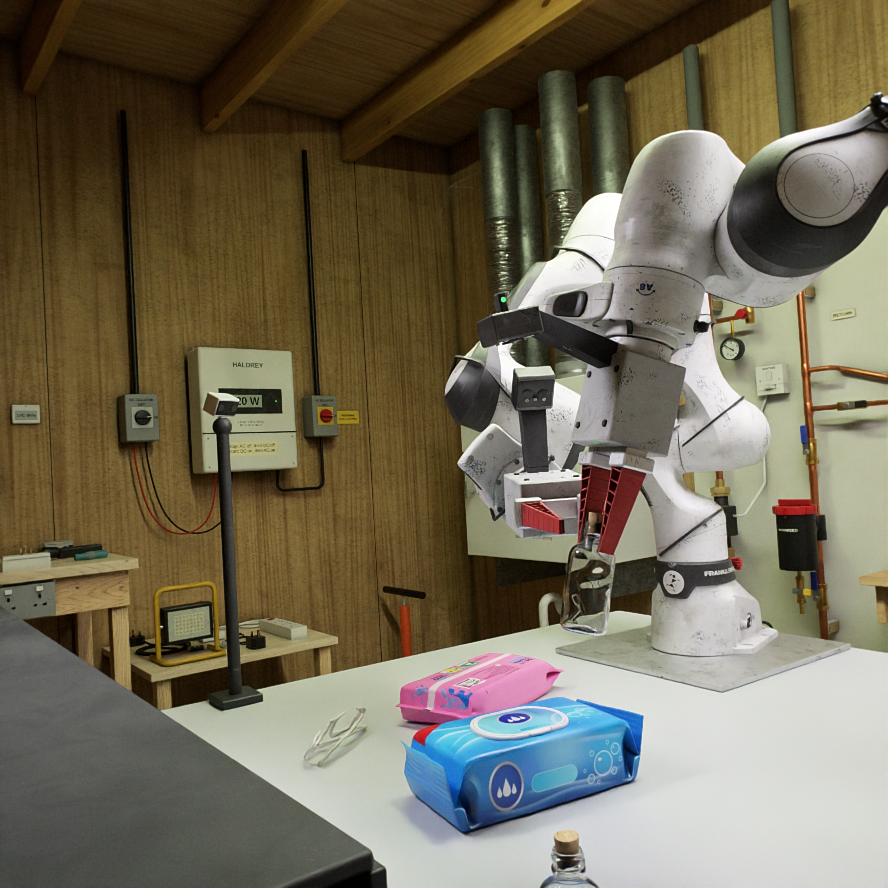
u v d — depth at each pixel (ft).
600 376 2.240
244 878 0.690
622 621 5.039
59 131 8.679
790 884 1.915
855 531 7.281
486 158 9.505
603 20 8.720
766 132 7.921
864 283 7.155
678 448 4.059
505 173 9.453
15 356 8.290
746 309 7.797
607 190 8.815
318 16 7.357
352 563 10.593
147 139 9.258
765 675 3.627
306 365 10.346
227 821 0.807
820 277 7.471
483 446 2.901
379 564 10.848
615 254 2.243
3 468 8.164
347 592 10.521
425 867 2.096
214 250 9.676
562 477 2.657
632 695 3.484
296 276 10.333
